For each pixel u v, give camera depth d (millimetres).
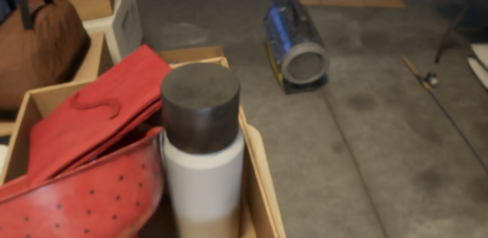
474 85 1997
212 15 2693
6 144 669
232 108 357
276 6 1981
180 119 349
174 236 574
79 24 1057
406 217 1413
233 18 2643
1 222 283
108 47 1247
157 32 2555
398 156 1645
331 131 1782
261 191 427
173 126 362
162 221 594
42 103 608
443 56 2217
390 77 2072
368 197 1499
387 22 2539
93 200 308
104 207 316
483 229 1334
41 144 495
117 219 328
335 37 2403
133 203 341
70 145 444
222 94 353
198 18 2671
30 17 837
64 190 292
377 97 1949
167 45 2420
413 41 2350
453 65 2144
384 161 1630
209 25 2585
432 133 1737
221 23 2597
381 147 1691
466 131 1734
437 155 1634
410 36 2396
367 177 1571
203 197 415
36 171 442
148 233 579
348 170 1605
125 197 333
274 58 2022
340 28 2487
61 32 945
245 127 506
